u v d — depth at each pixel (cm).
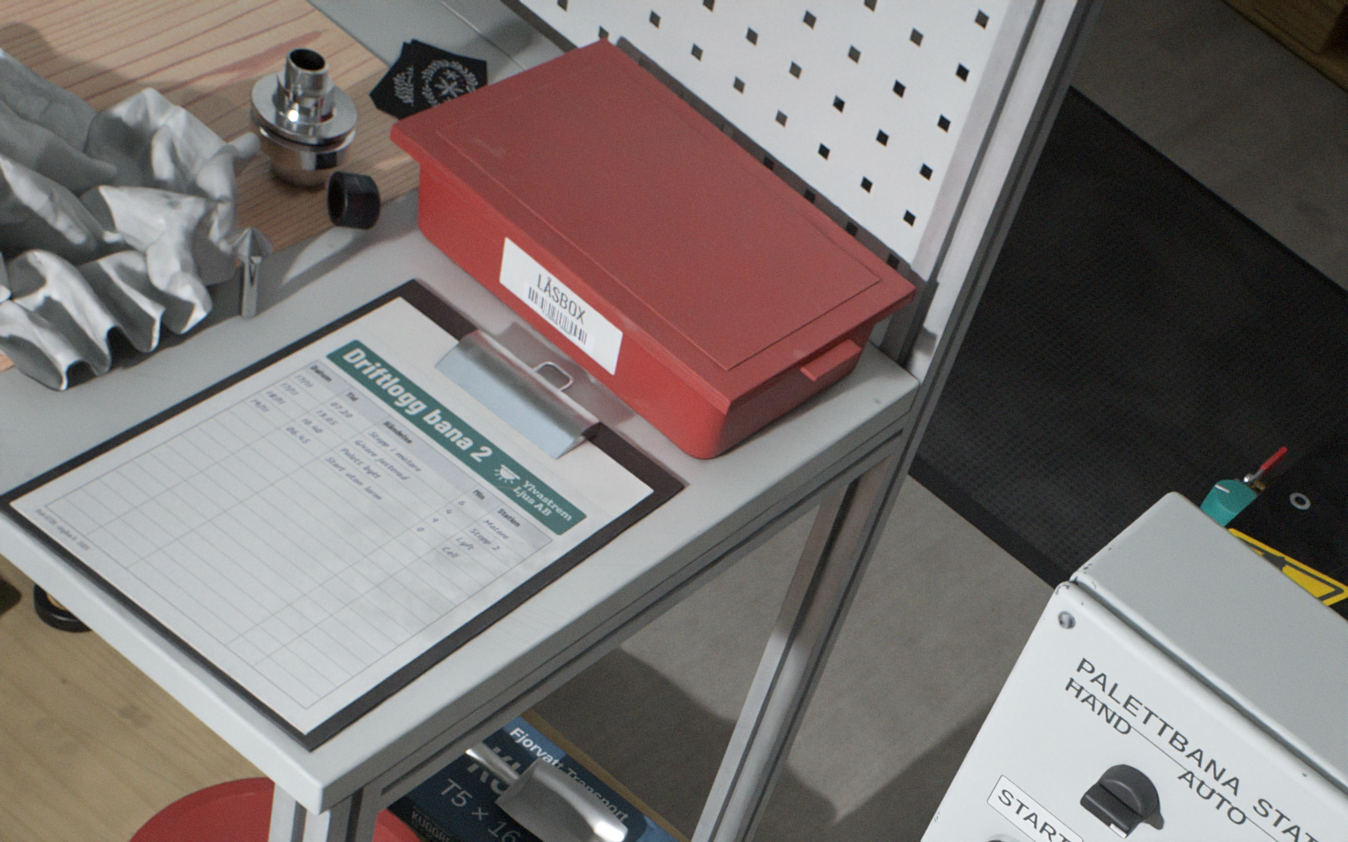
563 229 132.9
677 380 132.2
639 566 129.5
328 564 121.4
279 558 120.5
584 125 139.4
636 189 137.4
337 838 119.4
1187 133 339.5
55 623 194.3
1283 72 359.2
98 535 117.5
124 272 125.4
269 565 120.0
